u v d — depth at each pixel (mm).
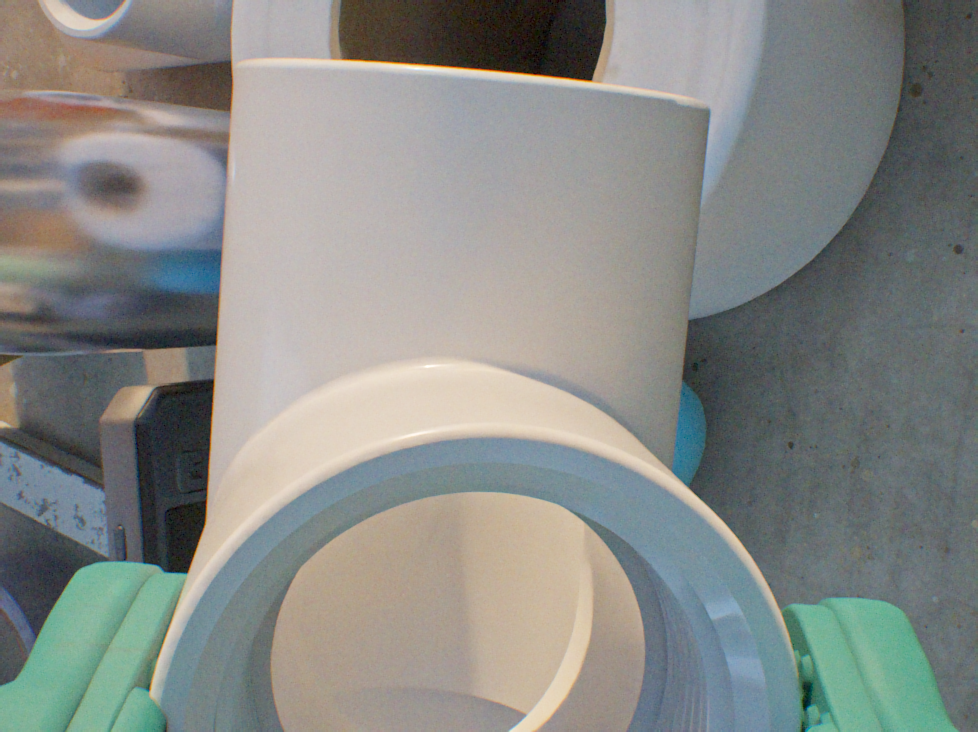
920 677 116
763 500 422
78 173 340
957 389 390
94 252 343
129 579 124
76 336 357
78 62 567
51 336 352
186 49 472
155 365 554
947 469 393
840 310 406
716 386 428
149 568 127
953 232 388
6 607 556
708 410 430
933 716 110
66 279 340
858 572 408
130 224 350
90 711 106
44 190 332
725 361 426
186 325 385
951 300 389
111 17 440
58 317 346
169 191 361
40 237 331
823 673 116
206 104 531
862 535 407
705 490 432
